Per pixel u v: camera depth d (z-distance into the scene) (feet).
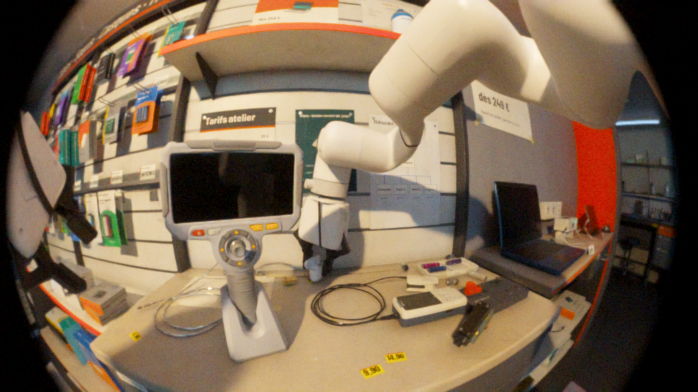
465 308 0.927
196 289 1.136
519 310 0.821
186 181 0.561
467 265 1.587
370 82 0.675
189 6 1.219
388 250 1.794
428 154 1.764
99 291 0.819
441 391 0.524
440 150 1.787
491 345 0.638
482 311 0.685
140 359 0.413
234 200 0.671
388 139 1.126
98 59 0.845
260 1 1.326
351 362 0.685
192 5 1.226
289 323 0.946
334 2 1.456
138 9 0.765
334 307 1.120
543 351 1.515
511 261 1.544
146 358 0.438
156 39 1.142
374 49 1.229
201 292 1.097
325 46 1.196
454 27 0.337
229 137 1.478
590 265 1.342
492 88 0.552
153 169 1.297
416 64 0.489
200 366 0.534
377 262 1.789
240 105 1.467
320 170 1.314
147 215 1.394
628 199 2.906
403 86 0.572
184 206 0.570
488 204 2.066
